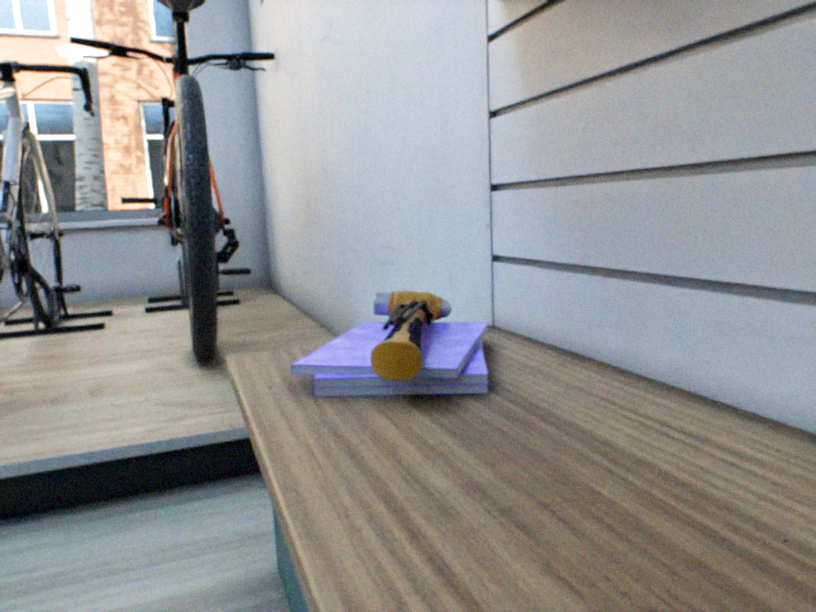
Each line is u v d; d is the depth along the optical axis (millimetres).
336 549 330
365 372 605
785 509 351
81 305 2847
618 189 629
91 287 3022
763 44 463
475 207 973
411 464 435
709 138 517
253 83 3150
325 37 1730
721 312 524
